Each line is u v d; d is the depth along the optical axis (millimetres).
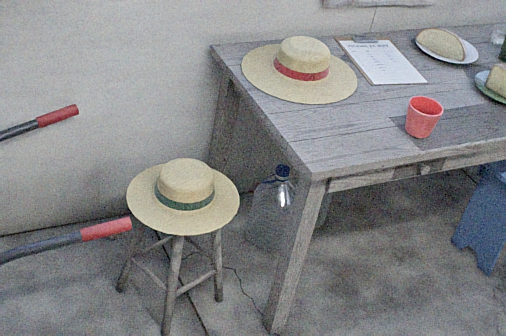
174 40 2450
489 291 2827
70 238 1932
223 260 2719
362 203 3138
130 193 2244
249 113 2802
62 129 2468
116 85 2457
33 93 2336
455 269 2897
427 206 3199
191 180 2178
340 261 2822
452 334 2614
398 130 2243
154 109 2589
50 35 2240
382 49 2668
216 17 2469
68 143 2514
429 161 2254
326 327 2540
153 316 2451
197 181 2184
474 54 2726
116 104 2504
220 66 2603
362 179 2160
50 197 2622
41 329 2332
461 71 2641
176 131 2695
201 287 2592
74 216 2727
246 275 2677
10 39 2191
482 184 2824
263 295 2611
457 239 2995
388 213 3113
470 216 2909
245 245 2805
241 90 2320
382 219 3073
